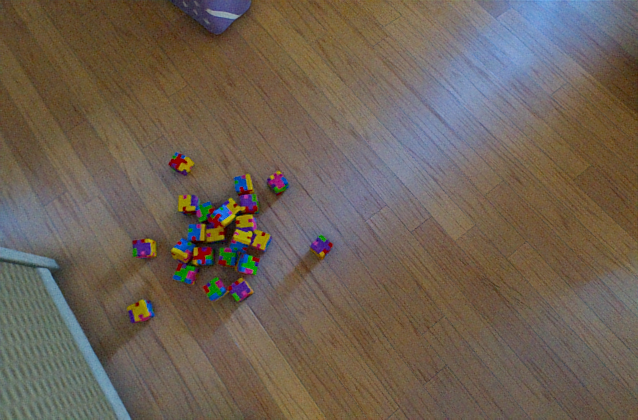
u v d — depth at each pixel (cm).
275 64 86.5
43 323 59.8
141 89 85.1
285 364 68.1
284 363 68.1
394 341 68.9
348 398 66.3
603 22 88.6
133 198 77.6
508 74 84.9
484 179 77.7
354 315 70.4
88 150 80.9
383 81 84.8
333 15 90.3
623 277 71.6
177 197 77.6
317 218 75.9
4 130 82.6
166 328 70.2
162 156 80.3
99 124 82.7
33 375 50.9
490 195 76.7
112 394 62.9
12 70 87.1
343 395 66.5
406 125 81.6
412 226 75.1
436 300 70.9
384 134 81.0
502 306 70.4
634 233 74.0
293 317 70.4
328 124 81.9
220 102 83.9
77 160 80.3
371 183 77.8
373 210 76.2
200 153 80.4
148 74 86.2
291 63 86.5
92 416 55.9
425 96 83.6
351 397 66.4
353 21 89.7
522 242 73.9
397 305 70.8
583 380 66.6
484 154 79.3
